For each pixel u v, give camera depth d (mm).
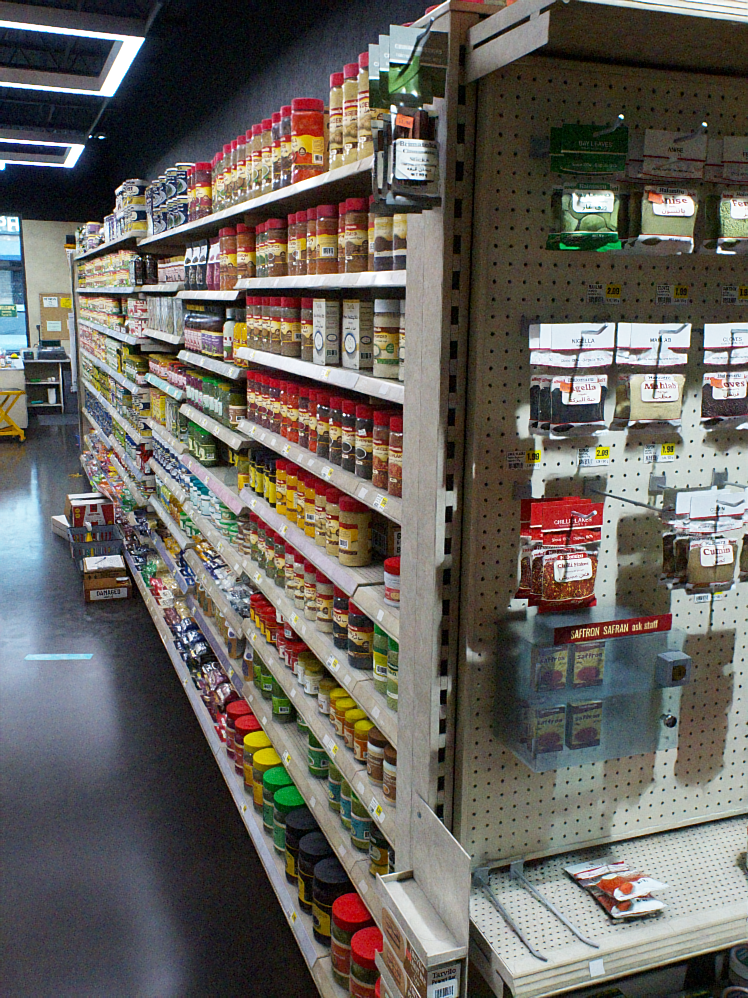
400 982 1561
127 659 4806
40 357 14393
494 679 1538
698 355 1554
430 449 1471
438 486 1458
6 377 11994
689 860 1665
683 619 1655
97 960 2656
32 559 6579
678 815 1742
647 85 1422
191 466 4291
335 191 2519
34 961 2652
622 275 1473
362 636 2384
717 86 1466
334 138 2306
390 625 2067
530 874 1615
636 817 1706
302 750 3017
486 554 1486
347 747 2504
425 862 1586
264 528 3230
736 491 1640
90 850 3168
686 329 1359
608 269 1462
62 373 14705
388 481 2142
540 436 1478
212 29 7663
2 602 5666
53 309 15374
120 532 6409
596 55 1374
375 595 2215
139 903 2899
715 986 1880
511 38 1216
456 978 1473
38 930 2777
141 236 5413
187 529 4704
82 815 3377
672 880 1607
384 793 2231
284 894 2719
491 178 1363
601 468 1531
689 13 1147
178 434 4703
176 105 9362
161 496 5397
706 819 1764
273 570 3154
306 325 2598
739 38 1285
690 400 1567
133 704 4283
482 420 1436
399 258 1970
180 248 5496
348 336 2398
